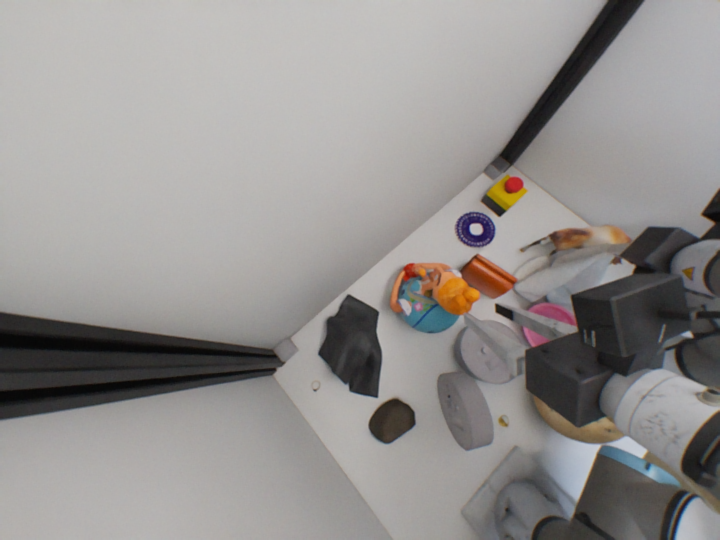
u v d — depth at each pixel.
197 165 0.156
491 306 0.650
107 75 0.105
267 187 0.207
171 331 0.266
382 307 0.649
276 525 0.270
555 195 0.727
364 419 0.580
